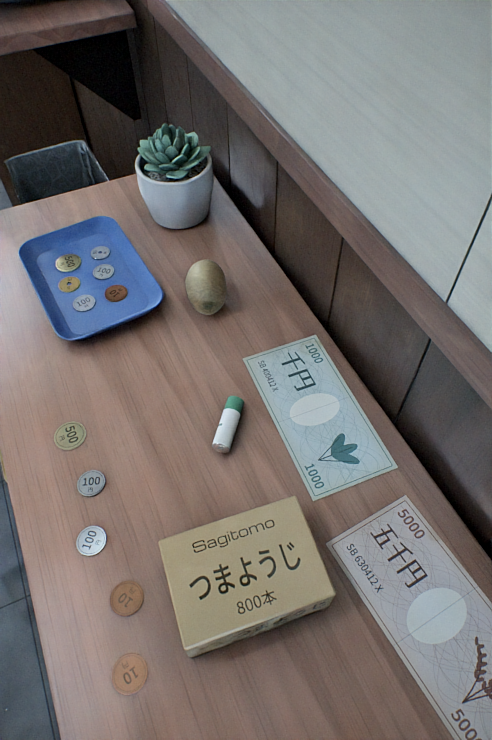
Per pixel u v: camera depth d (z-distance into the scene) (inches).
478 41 10.02
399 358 16.73
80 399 18.62
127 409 18.36
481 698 13.27
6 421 18.14
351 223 16.08
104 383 19.00
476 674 13.57
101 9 29.21
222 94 21.92
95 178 59.36
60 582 15.04
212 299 19.65
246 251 22.95
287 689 13.46
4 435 17.82
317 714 13.14
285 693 13.41
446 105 11.29
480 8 9.74
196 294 19.51
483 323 12.60
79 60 32.31
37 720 40.94
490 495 14.81
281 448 17.41
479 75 10.27
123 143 48.41
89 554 15.42
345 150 15.42
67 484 16.77
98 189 25.63
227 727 13.01
